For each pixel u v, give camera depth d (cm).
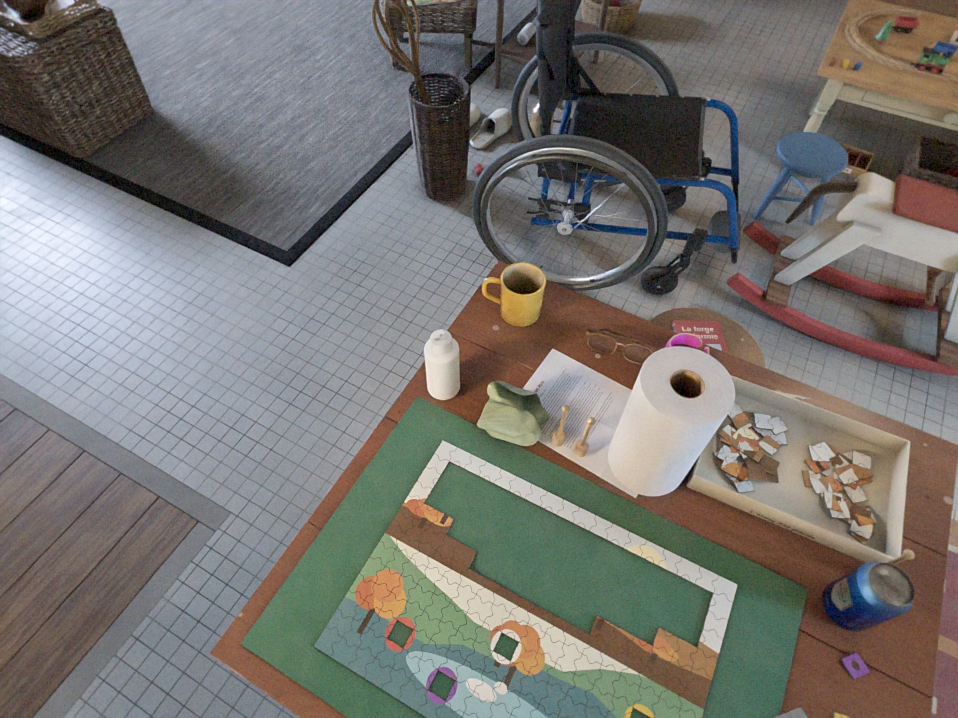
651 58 202.8
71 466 177.5
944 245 174.9
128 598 156.9
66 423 185.5
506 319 116.9
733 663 83.8
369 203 243.3
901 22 228.2
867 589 78.9
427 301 214.5
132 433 183.8
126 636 151.8
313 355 200.7
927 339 207.0
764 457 100.7
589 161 170.2
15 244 228.1
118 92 255.8
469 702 80.5
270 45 308.6
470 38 285.2
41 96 231.8
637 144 193.5
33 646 150.5
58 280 218.2
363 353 201.4
